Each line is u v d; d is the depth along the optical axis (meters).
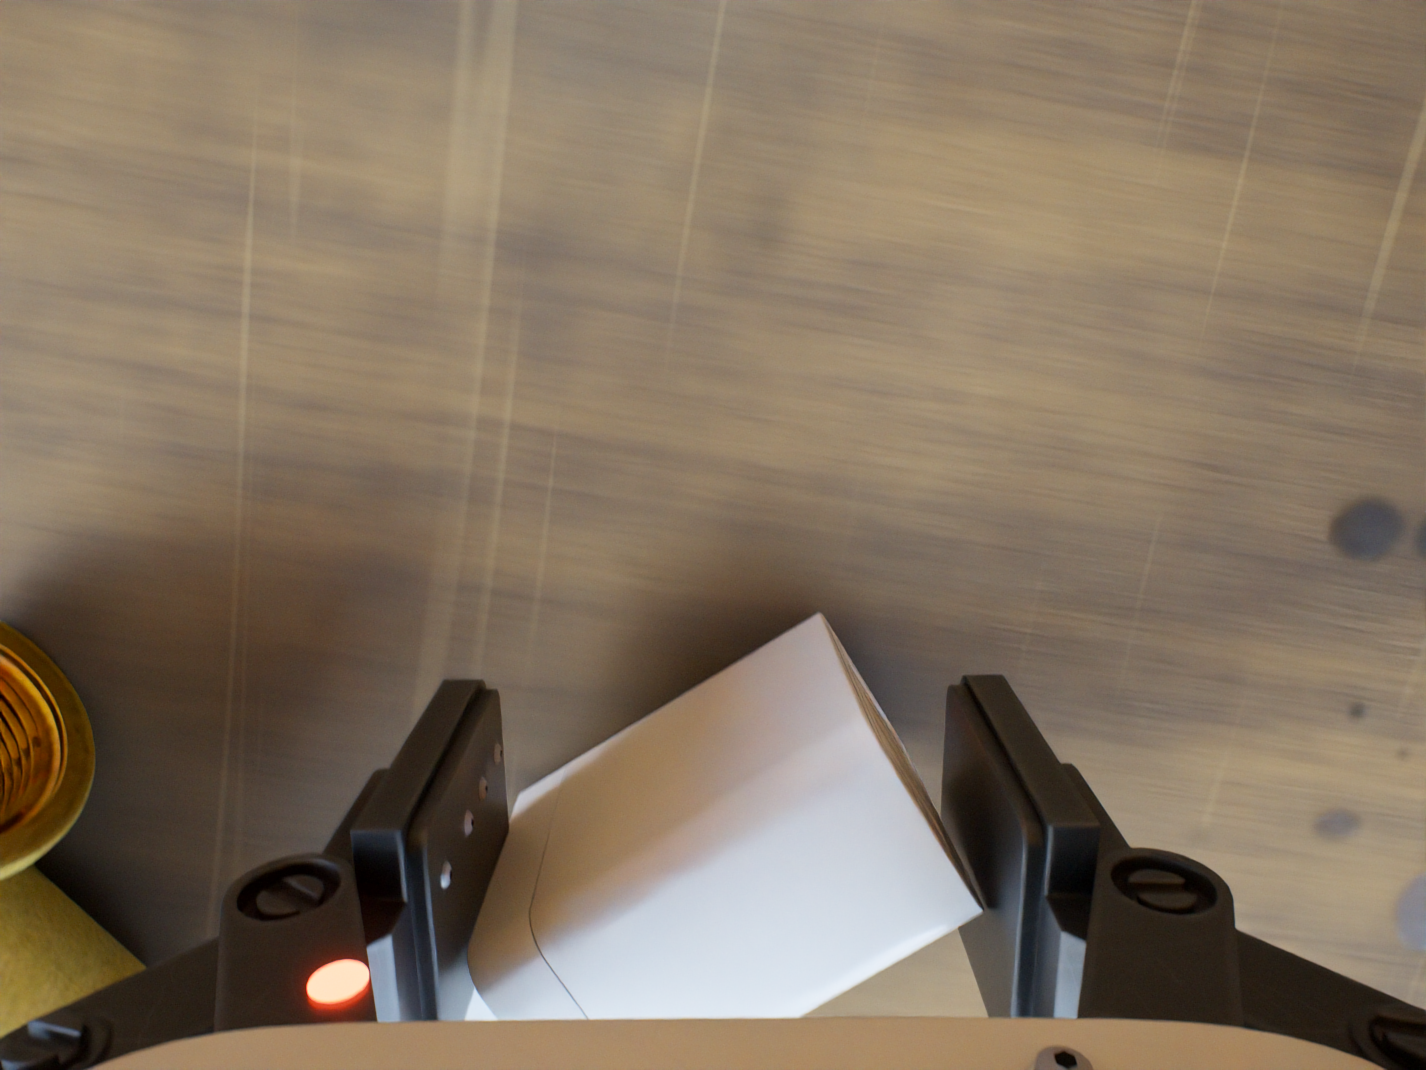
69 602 0.156
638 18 0.141
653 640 0.159
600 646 0.159
